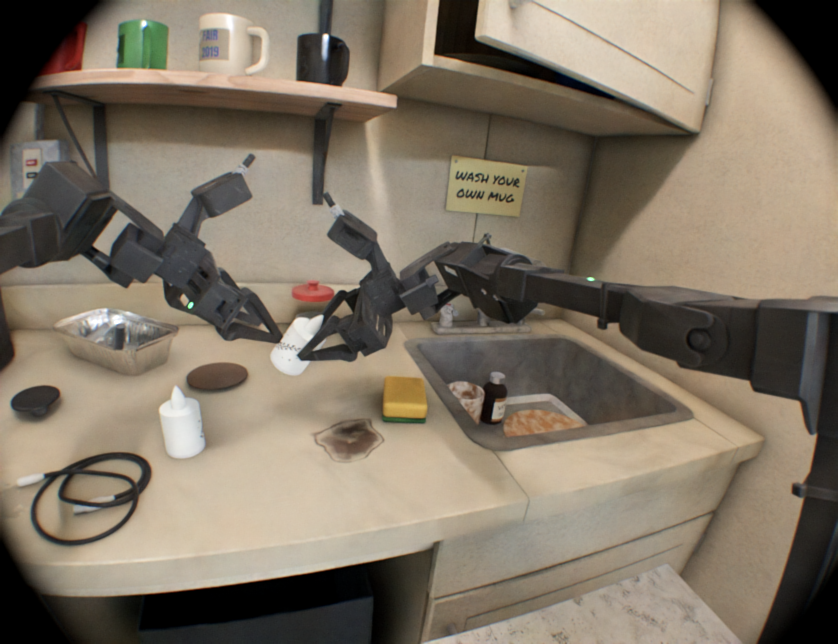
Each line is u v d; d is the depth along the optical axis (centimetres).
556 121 86.8
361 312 45.5
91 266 74.4
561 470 52.3
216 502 40.9
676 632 43.6
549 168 99.2
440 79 62.6
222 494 42.1
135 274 33.2
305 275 89.7
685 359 19.4
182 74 49.1
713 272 73.2
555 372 102.9
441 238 96.9
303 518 40.6
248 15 67.5
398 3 64.7
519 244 104.5
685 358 19.4
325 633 62.9
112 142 67.9
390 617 74.0
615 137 94.1
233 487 43.3
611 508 57.9
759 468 65.0
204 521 38.4
